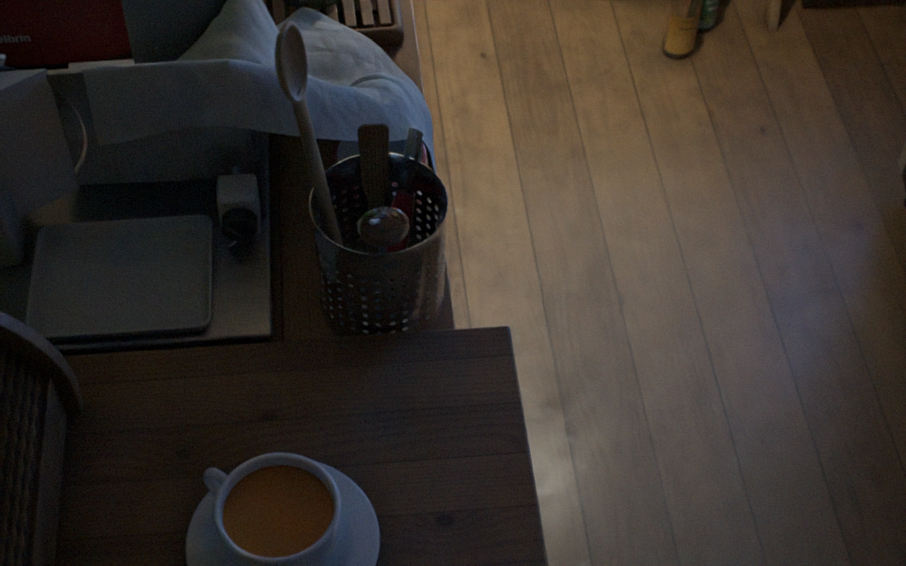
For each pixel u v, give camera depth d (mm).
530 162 2664
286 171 1334
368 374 1144
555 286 2465
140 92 1138
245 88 1154
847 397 2320
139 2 1272
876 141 2722
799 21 2956
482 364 1152
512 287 2462
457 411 1122
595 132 2721
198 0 1278
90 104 1135
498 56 2861
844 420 2290
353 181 1181
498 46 2882
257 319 1194
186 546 1017
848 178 2653
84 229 1248
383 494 1070
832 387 2333
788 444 2257
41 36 1364
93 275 1219
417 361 1153
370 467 1086
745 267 2502
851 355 2377
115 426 1106
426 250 1115
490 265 2494
